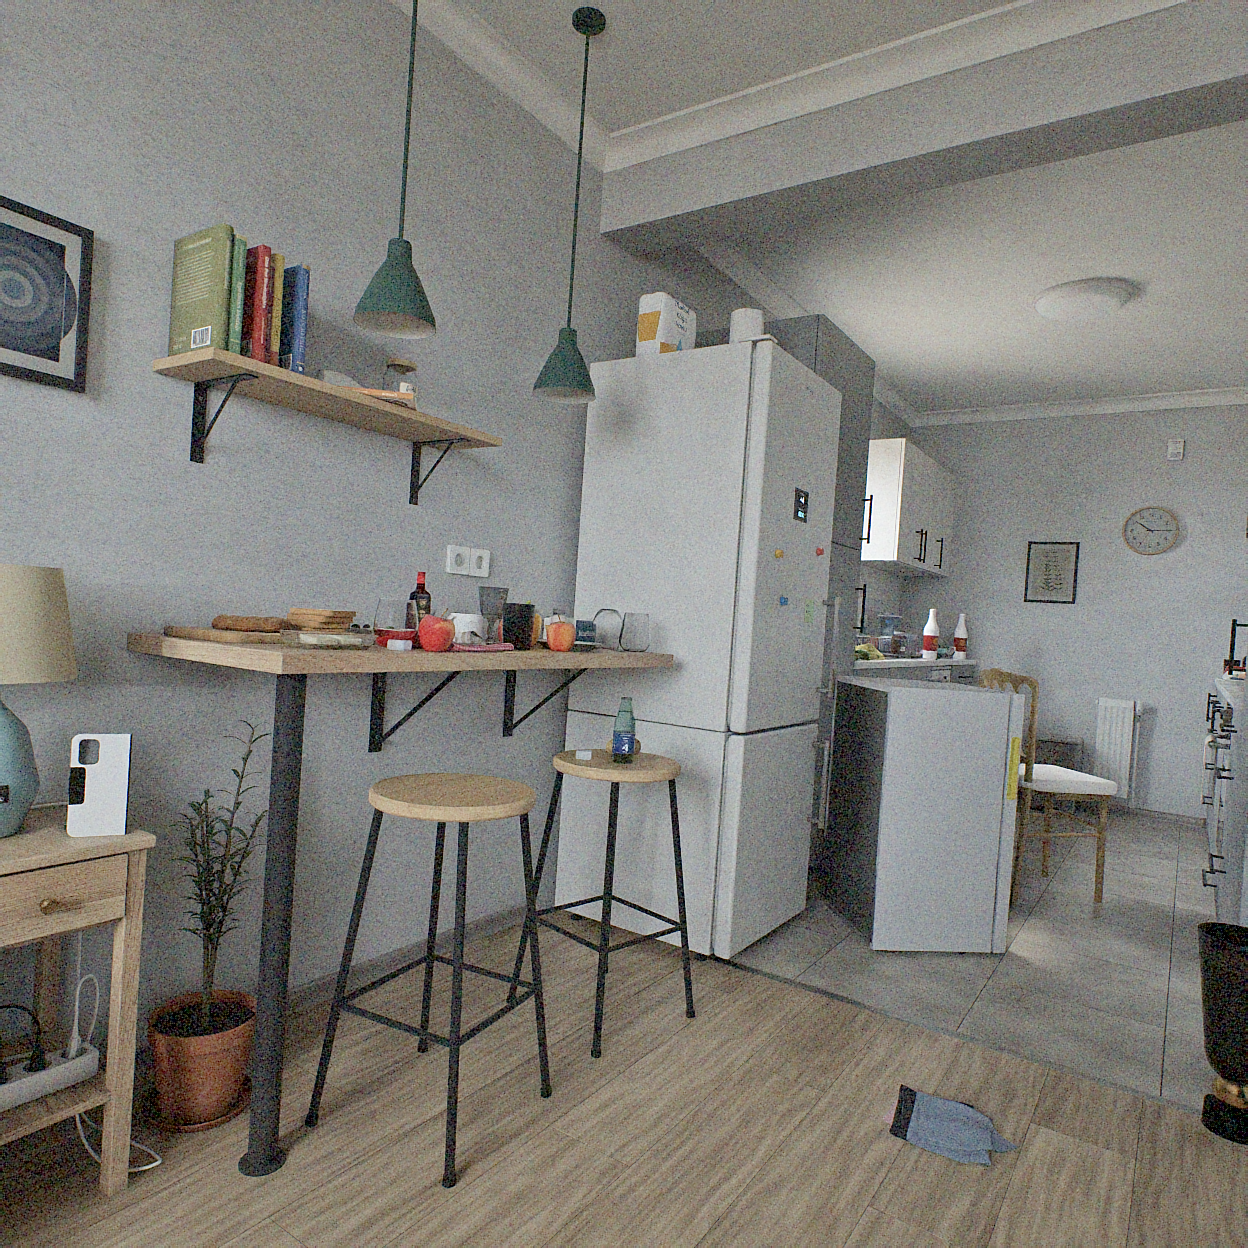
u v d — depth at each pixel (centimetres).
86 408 160.6
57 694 159.6
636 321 310.3
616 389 273.0
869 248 347.3
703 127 263.3
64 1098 137.1
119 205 163.0
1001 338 439.6
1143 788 520.3
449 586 241.4
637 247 297.1
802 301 408.1
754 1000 230.1
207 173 176.6
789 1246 139.3
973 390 534.0
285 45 189.2
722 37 228.3
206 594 182.4
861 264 362.8
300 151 193.9
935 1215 149.1
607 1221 142.2
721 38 228.7
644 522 265.7
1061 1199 155.8
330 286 202.8
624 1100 178.2
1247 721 218.6
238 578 188.2
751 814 252.5
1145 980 262.6
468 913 256.8
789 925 290.1
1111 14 202.2
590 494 277.8
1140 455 525.4
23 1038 154.2
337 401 185.4
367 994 218.3
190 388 176.6
